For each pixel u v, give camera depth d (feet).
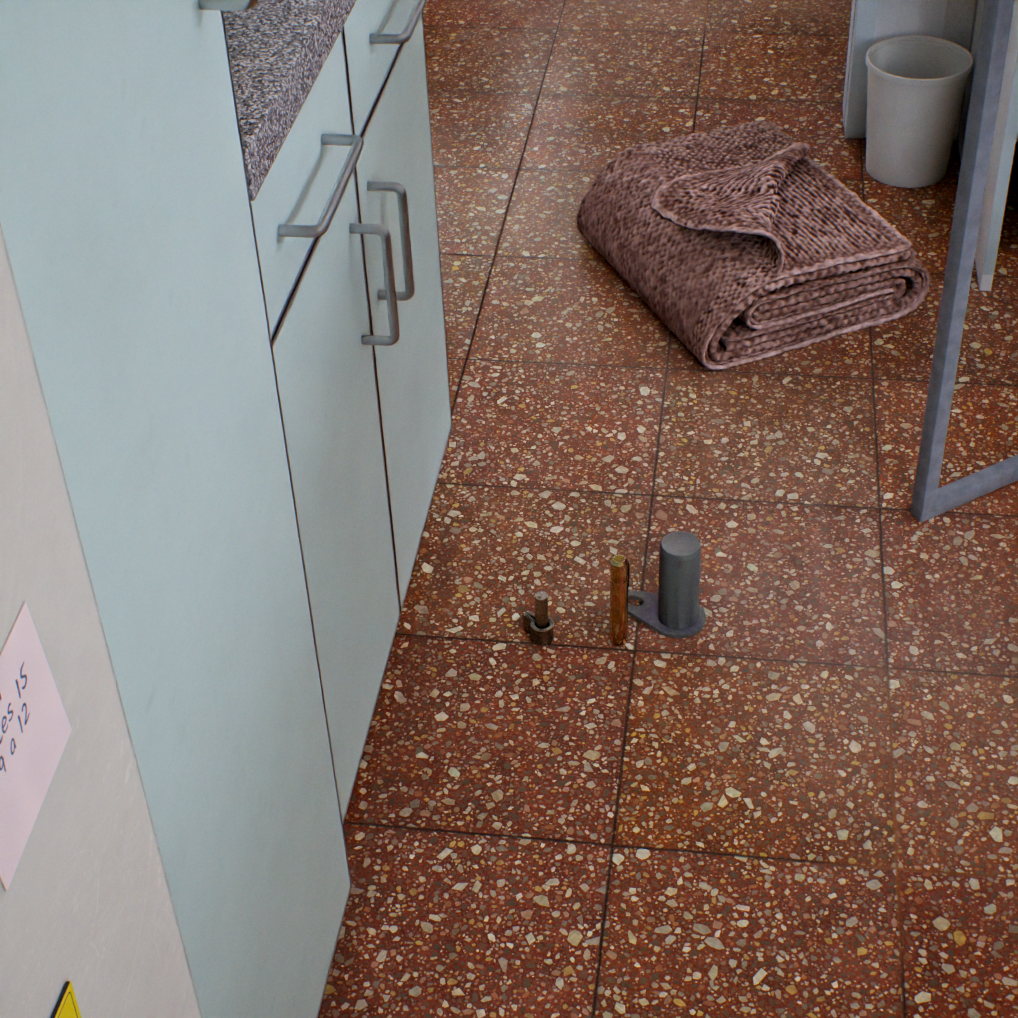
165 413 3.469
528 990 5.612
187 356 3.586
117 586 3.252
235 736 4.113
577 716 6.569
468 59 11.254
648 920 5.811
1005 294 8.785
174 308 3.486
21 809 2.089
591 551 7.325
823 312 8.345
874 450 7.802
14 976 2.104
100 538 3.149
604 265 9.155
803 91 10.701
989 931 5.722
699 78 10.901
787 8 11.708
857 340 8.506
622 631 6.808
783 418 8.019
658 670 6.747
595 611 7.029
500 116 10.585
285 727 4.586
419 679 6.759
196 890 3.871
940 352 6.852
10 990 2.094
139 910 2.555
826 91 10.689
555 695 6.661
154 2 3.265
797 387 8.211
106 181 3.075
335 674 5.515
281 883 4.641
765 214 8.316
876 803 6.174
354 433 5.586
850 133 10.169
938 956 5.652
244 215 3.935
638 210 8.828
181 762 3.707
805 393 8.170
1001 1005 5.497
